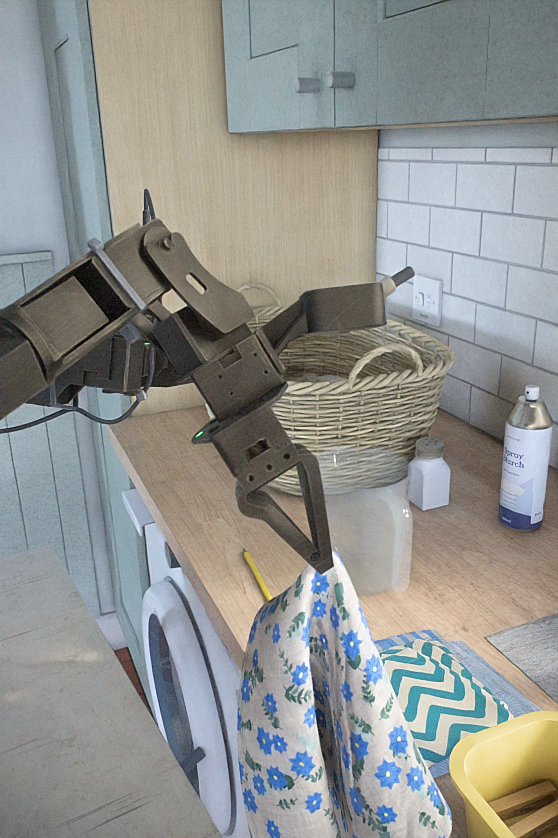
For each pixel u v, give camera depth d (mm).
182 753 1456
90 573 2122
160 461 1271
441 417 1422
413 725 651
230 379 436
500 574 914
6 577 1070
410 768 465
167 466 1250
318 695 532
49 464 1975
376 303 431
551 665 754
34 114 1713
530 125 1121
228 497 1135
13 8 1633
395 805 462
